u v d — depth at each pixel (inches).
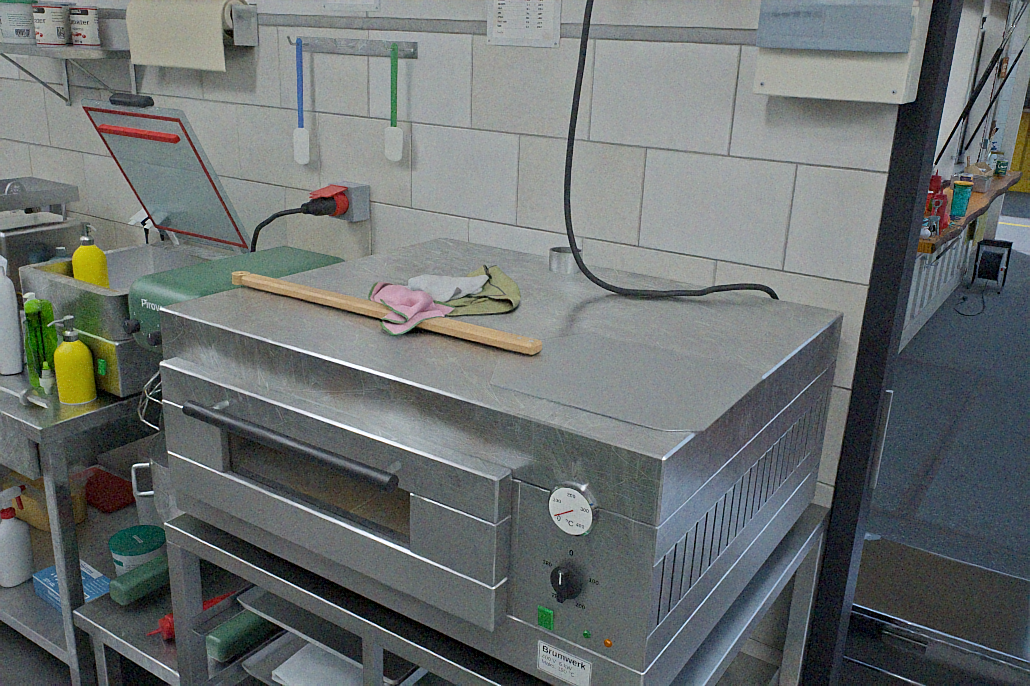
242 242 92.71
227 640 76.24
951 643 88.31
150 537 100.03
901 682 92.13
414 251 76.17
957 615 91.55
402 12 80.80
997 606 93.32
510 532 46.50
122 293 82.06
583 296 64.92
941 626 89.70
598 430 42.85
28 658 100.81
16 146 120.72
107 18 103.95
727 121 67.03
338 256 92.71
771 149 65.75
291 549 57.08
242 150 96.72
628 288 67.47
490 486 44.57
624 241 74.17
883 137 61.41
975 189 209.54
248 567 59.47
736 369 51.26
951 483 150.20
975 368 205.30
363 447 48.97
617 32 70.06
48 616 94.05
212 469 57.35
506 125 77.69
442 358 51.48
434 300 60.45
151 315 73.40
